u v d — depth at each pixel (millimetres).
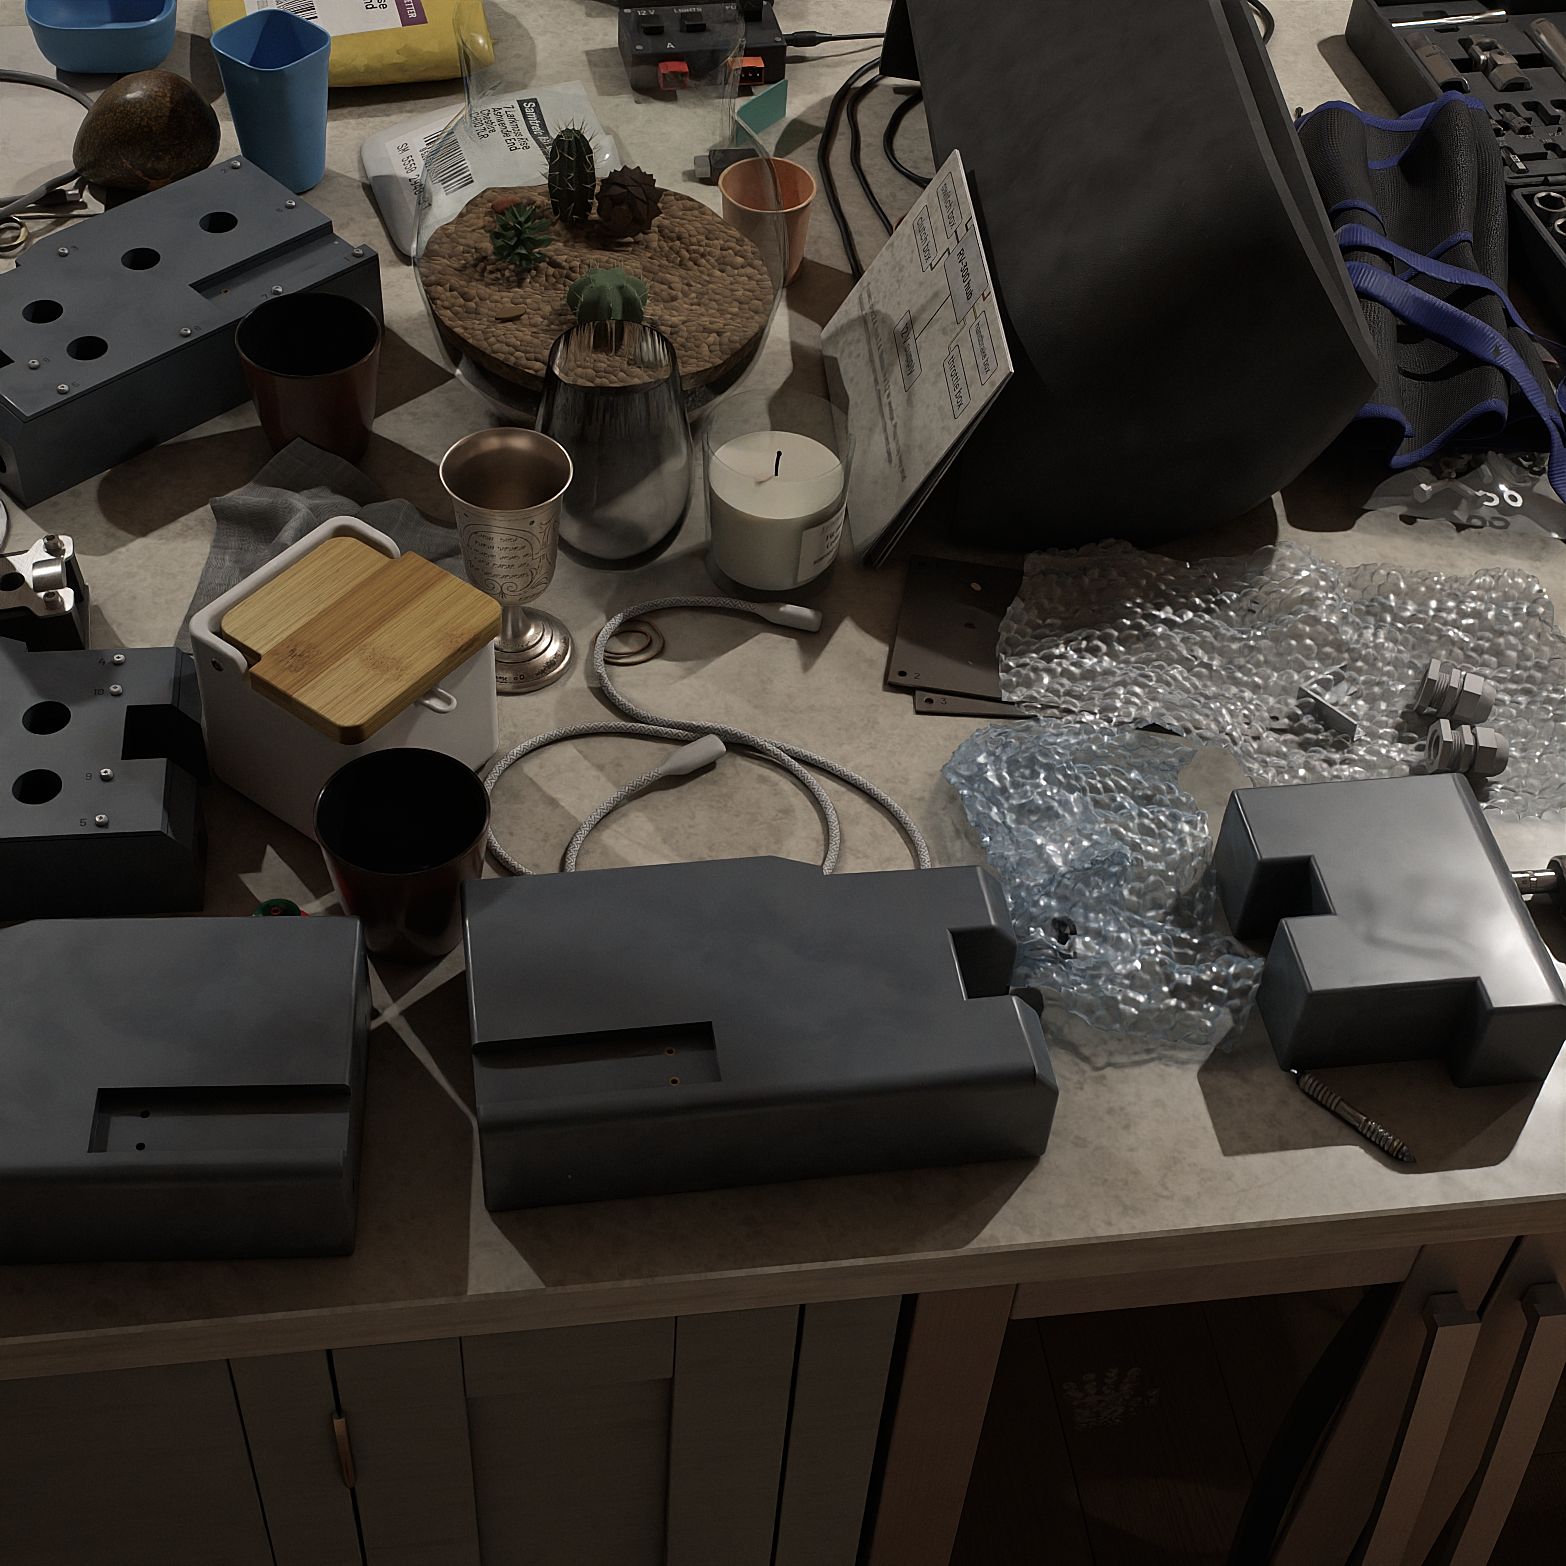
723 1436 1160
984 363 1250
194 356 1338
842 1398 1148
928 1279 1031
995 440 1277
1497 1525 1254
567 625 1272
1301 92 1692
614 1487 1201
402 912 1065
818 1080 997
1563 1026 1068
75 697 1134
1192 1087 1085
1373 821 1126
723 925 1052
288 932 1037
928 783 1207
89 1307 977
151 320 1340
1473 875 1106
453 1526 1190
